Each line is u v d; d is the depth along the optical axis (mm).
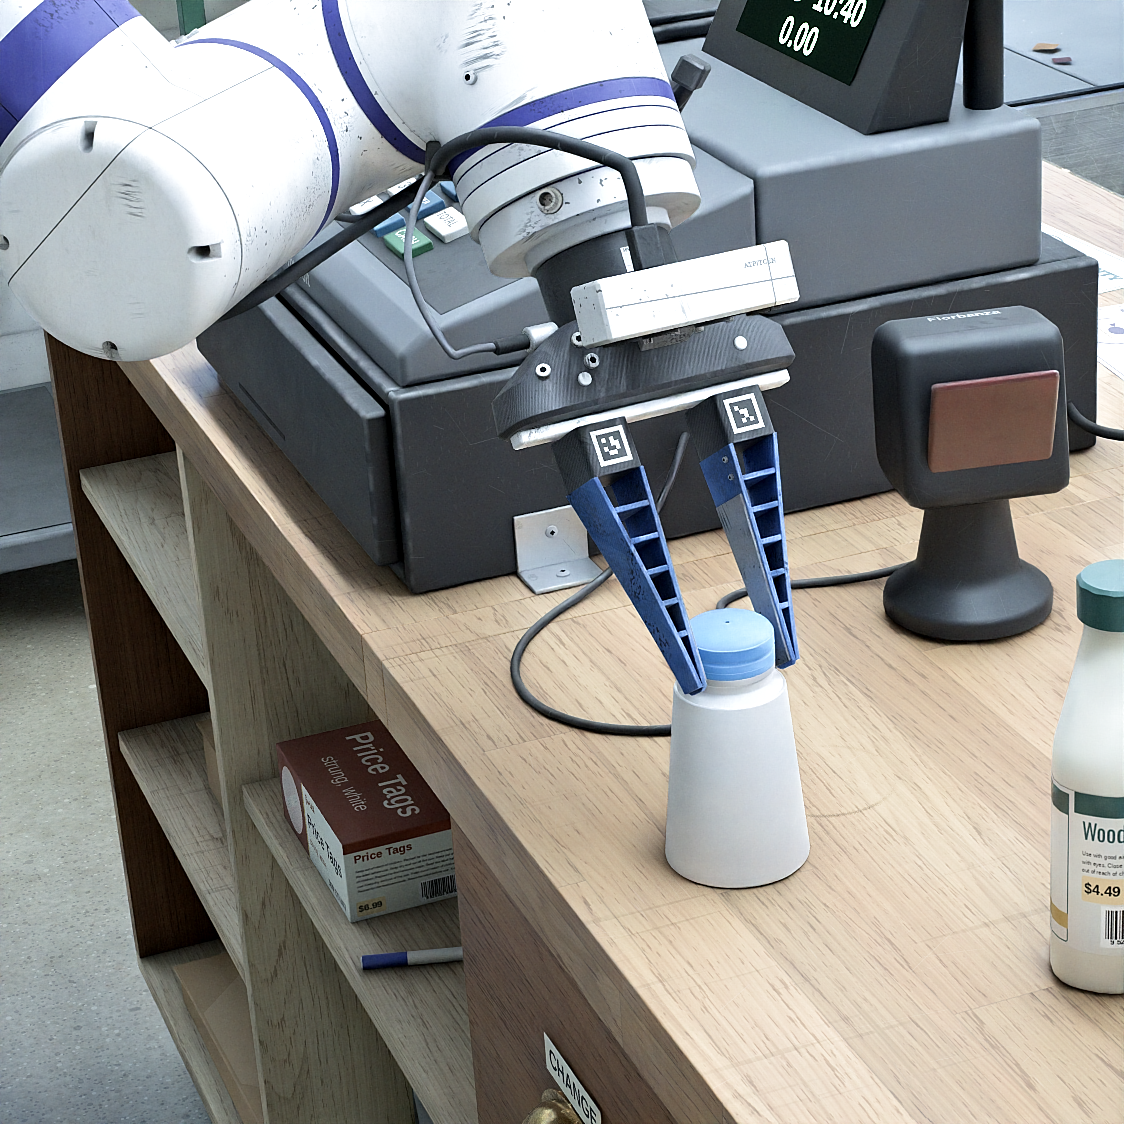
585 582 1470
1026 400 1320
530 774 1286
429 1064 1713
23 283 1103
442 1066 1710
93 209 1079
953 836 1211
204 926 2691
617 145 1145
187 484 1961
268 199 1114
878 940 1140
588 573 1476
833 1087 1050
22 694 3481
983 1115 1028
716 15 1683
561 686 1365
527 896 1239
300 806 1942
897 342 1333
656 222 1169
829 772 1270
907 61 1492
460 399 1436
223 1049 2454
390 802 1890
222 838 2389
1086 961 1088
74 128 1072
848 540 1499
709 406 1179
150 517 2365
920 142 1489
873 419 1530
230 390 1769
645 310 1111
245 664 2029
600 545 1165
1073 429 1580
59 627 3653
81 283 1095
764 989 1113
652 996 1113
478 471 1455
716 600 1442
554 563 1488
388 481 1454
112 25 1110
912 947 1134
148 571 2264
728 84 1615
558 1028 1277
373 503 1456
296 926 2125
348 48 1183
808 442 1521
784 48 1599
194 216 1069
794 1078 1057
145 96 1097
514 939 1317
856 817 1231
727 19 1669
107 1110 2662
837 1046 1074
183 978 2563
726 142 1508
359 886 1859
